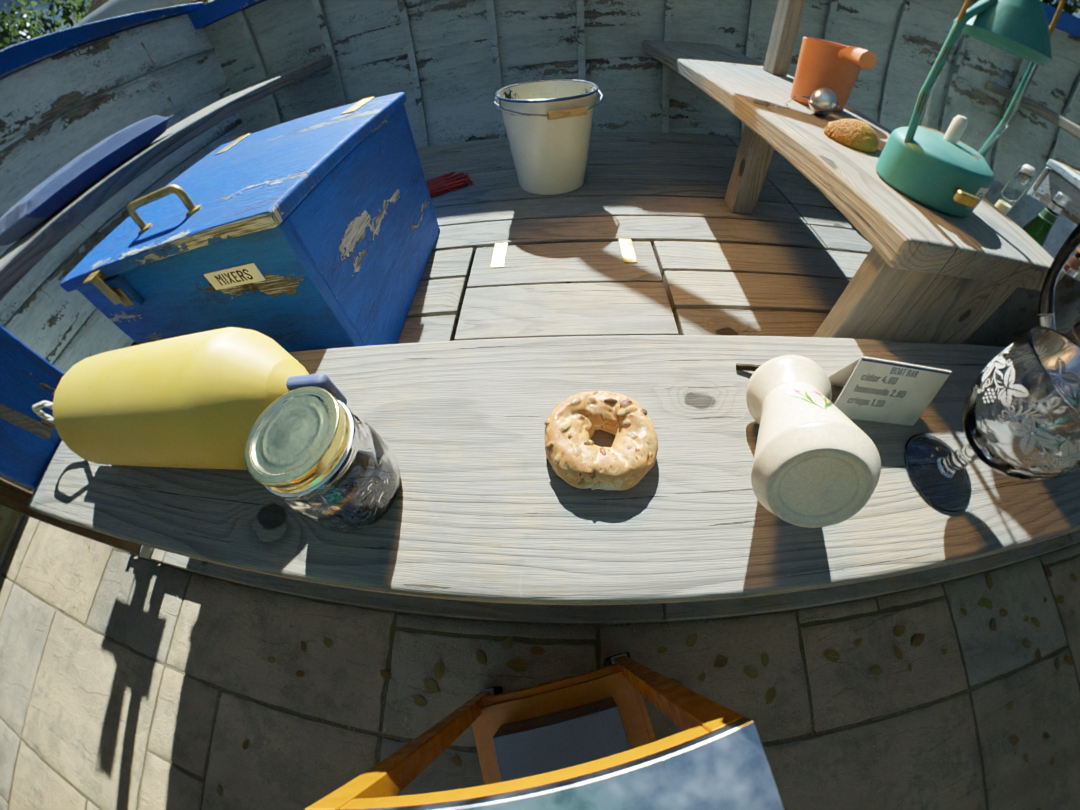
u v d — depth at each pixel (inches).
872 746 24.81
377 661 35.16
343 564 9.79
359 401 13.12
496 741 21.51
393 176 22.03
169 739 28.52
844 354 12.56
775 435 7.19
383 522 10.46
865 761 24.16
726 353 13.00
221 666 34.24
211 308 16.07
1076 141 26.07
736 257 26.77
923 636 29.43
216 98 38.16
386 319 22.25
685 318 23.23
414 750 14.06
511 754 20.96
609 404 11.07
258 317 16.78
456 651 35.59
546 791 7.88
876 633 31.13
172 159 33.90
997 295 11.12
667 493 10.30
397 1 34.70
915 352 12.34
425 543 10.04
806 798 23.53
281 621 37.62
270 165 15.33
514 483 10.89
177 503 11.18
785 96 19.68
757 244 28.08
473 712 23.85
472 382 13.15
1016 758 18.79
